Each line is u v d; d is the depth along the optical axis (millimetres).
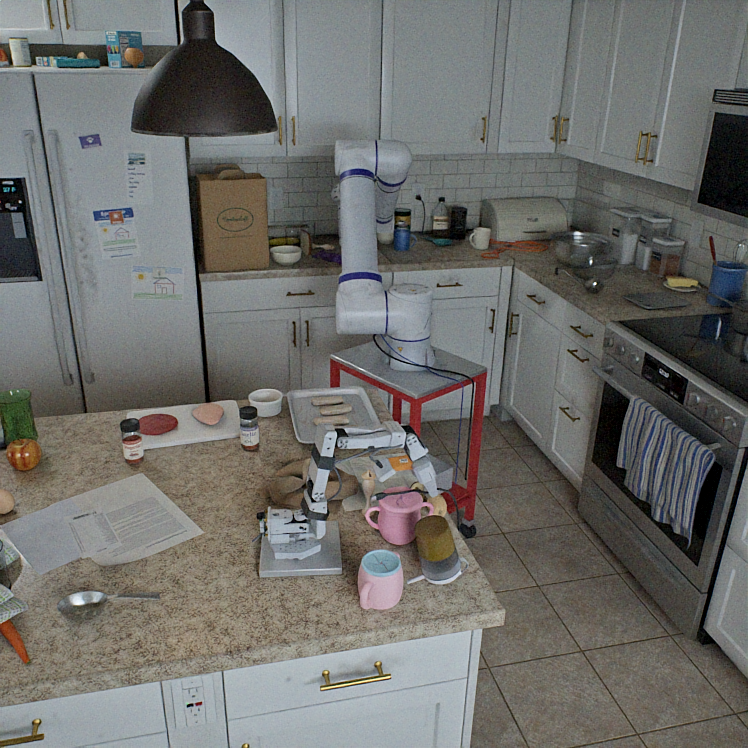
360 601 1262
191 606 1297
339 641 1244
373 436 1368
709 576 2284
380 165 2701
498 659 2383
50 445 1810
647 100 2926
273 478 1686
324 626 1257
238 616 1276
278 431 1893
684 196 3228
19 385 3065
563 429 3206
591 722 2164
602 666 2363
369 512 1446
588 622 2544
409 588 1349
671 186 3309
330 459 1344
